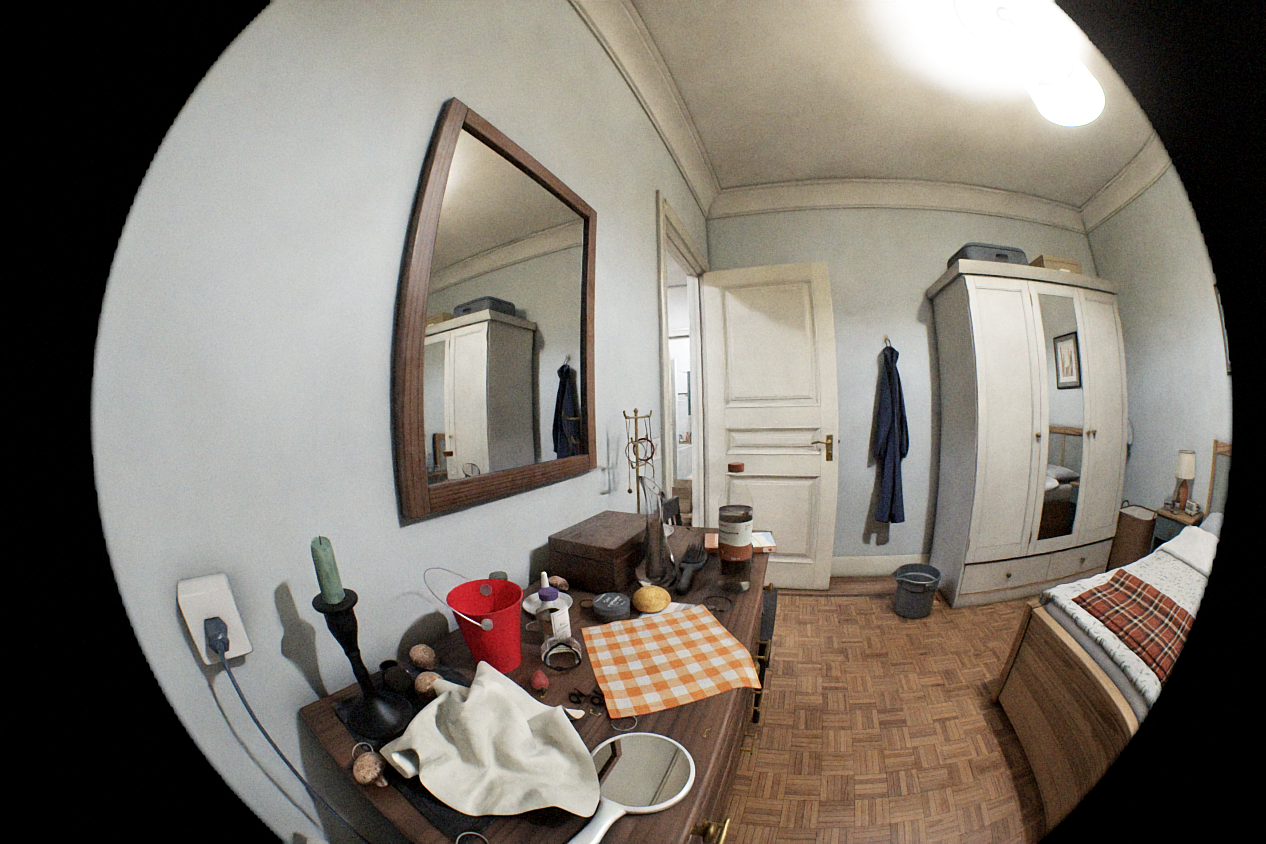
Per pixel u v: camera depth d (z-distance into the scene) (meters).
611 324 1.169
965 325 1.629
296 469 0.309
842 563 2.352
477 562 0.613
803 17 0.851
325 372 0.355
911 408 2.196
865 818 0.516
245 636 0.163
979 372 1.543
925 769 0.621
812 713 1.097
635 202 1.352
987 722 0.687
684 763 0.267
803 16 0.845
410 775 0.169
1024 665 0.681
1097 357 1.175
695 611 0.619
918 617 1.601
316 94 0.216
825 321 2.167
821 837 0.495
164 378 0.122
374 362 0.432
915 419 2.187
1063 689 0.408
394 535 0.451
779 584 2.298
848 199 2.242
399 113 0.375
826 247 2.363
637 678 0.431
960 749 0.631
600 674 0.437
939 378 2.114
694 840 0.278
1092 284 1.131
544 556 0.812
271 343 0.273
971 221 1.922
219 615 0.139
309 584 0.299
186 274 0.132
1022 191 1.554
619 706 0.369
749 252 2.562
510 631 0.425
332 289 0.352
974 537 1.548
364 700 0.248
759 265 2.541
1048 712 0.420
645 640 0.528
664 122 1.600
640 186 1.401
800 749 0.912
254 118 0.138
